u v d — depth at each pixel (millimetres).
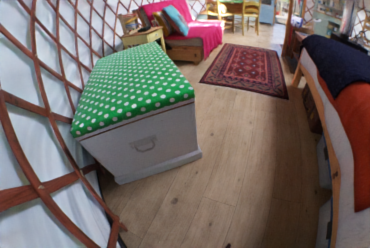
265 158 841
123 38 1458
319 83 666
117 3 1849
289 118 1029
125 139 613
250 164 832
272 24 3816
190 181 815
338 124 452
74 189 515
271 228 560
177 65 1847
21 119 347
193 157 874
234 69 1620
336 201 356
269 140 925
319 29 2643
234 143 952
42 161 394
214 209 688
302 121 988
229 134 1007
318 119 808
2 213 127
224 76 1527
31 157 343
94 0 1340
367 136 254
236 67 1652
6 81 289
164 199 756
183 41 1617
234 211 663
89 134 522
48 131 528
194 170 859
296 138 895
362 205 194
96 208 589
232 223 622
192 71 1683
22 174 265
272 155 845
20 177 251
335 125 478
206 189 770
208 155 917
